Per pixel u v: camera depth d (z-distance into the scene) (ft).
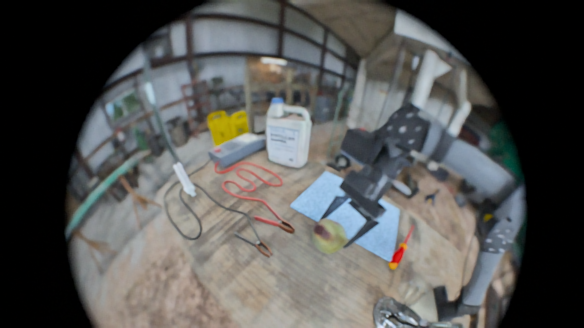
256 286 0.984
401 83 4.120
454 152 0.336
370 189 0.593
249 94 5.771
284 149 1.784
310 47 12.350
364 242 1.265
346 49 17.053
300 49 11.781
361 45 2.734
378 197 0.766
